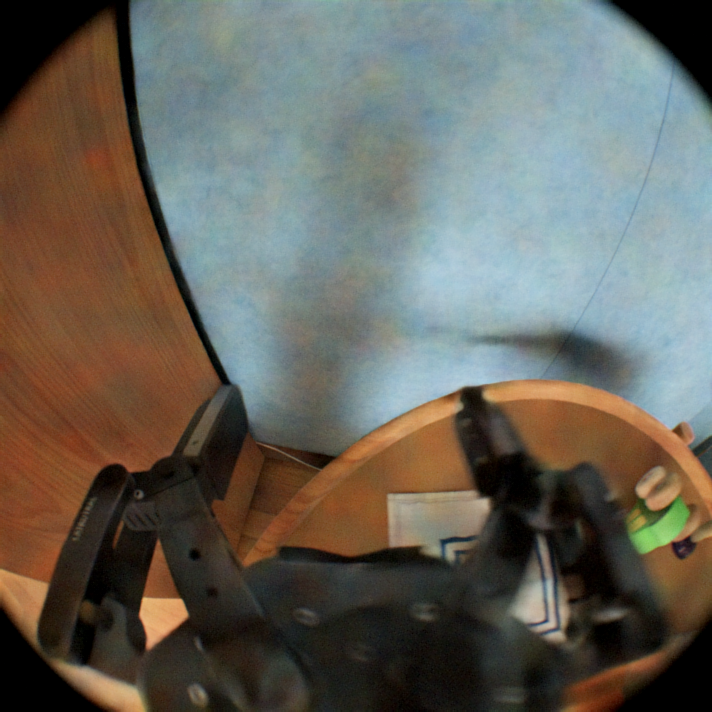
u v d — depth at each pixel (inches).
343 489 8.55
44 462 6.33
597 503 2.21
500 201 9.40
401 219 10.77
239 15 4.96
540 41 4.57
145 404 12.45
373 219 10.95
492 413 3.60
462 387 4.20
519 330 13.72
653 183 6.62
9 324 4.87
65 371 7.53
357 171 9.57
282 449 28.94
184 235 12.39
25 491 5.21
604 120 5.82
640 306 10.80
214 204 11.07
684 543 5.38
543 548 7.01
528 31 4.43
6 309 4.67
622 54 3.57
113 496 2.16
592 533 2.03
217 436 3.31
